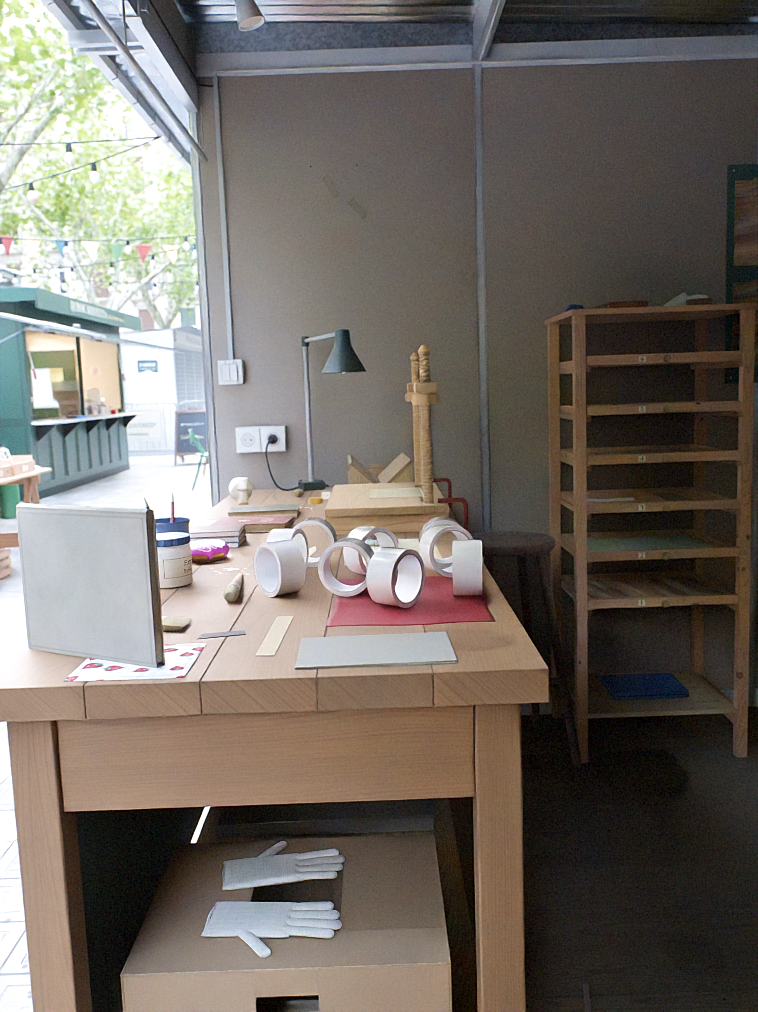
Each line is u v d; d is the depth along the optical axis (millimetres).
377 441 3273
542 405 3260
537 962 1957
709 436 3279
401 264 3192
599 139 3142
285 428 3236
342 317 3215
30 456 6635
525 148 3144
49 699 1113
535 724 3262
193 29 3093
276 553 1517
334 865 1536
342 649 1211
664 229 3183
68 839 1191
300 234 3176
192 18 3096
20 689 1111
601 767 2928
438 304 3211
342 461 3282
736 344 3227
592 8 3026
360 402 3254
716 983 1868
